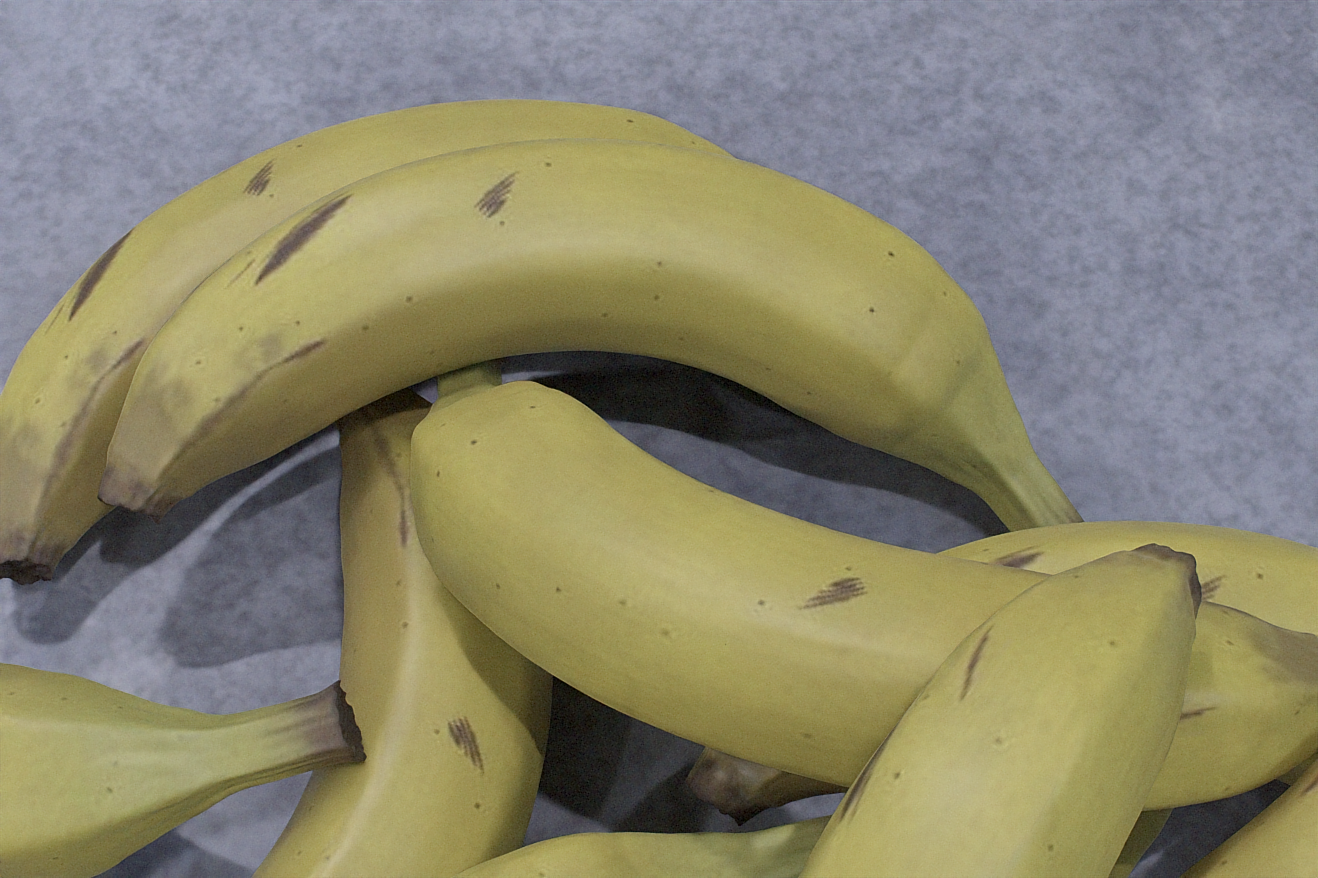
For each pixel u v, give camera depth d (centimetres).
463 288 43.2
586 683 38.6
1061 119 52.2
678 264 43.6
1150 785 33.7
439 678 42.3
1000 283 50.3
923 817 32.0
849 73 52.6
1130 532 40.4
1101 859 32.9
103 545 47.2
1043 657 33.0
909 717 33.1
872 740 36.4
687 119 52.0
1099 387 49.3
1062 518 46.3
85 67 52.2
